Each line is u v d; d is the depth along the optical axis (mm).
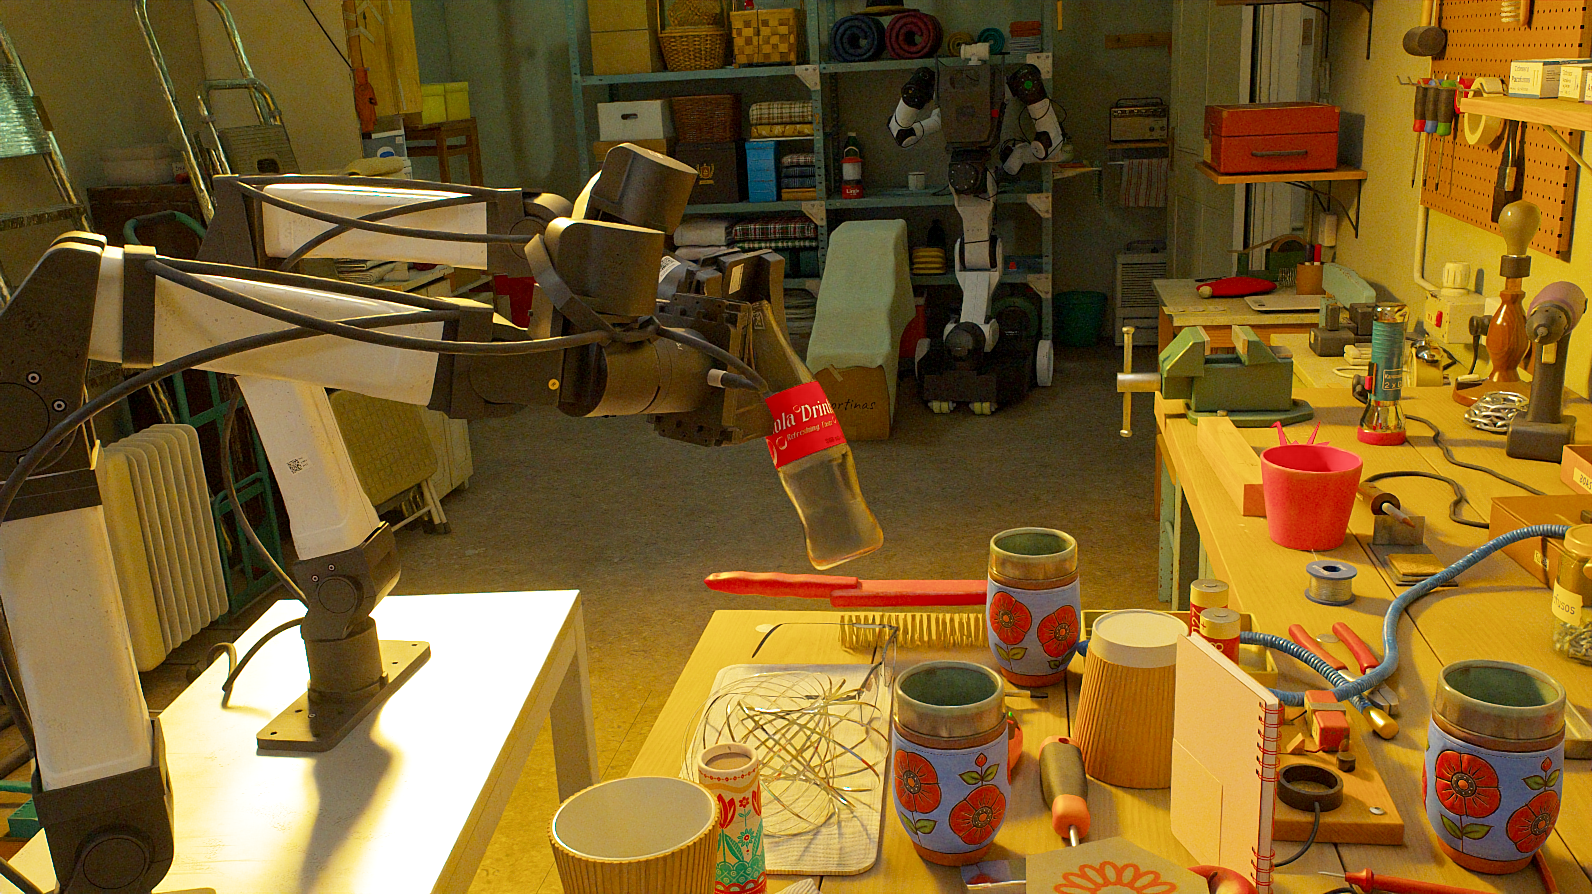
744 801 868
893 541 4096
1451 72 2567
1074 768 1003
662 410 891
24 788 2803
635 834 863
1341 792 954
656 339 854
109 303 705
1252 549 1487
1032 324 6179
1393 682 1170
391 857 964
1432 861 917
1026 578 1152
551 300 811
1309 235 3893
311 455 1131
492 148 6995
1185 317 3436
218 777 1088
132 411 4213
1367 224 3275
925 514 4319
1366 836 937
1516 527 1406
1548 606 1304
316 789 1062
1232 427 1809
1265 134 3288
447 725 1155
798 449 1007
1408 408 2001
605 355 825
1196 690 905
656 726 1161
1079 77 6444
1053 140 5458
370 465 4032
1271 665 1162
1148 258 6352
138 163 3979
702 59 6020
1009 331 6181
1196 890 731
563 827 824
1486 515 1552
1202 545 1882
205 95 3832
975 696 958
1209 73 5072
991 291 5684
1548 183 2100
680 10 5990
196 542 3426
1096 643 1035
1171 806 960
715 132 6088
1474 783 873
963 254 5663
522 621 1365
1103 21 6356
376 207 1070
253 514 4204
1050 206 5905
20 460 694
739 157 6174
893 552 4006
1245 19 4656
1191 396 1998
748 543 4144
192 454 3447
